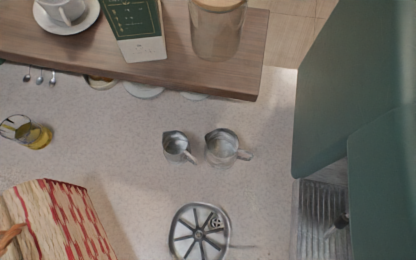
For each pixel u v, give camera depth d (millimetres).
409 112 279
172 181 704
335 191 568
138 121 769
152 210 677
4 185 703
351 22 439
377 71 335
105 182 704
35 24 635
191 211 672
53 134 754
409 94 286
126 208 679
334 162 447
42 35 624
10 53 608
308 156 517
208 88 579
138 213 675
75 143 744
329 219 548
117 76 607
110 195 691
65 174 712
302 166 548
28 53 605
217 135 712
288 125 764
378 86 326
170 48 614
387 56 323
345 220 446
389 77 310
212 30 633
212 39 623
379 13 365
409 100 284
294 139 631
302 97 626
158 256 639
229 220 669
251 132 756
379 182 293
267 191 695
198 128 761
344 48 443
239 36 627
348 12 460
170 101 793
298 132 609
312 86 568
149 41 543
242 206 681
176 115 776
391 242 268
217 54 608
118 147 739
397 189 268
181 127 762
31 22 636
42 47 612
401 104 288
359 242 313
